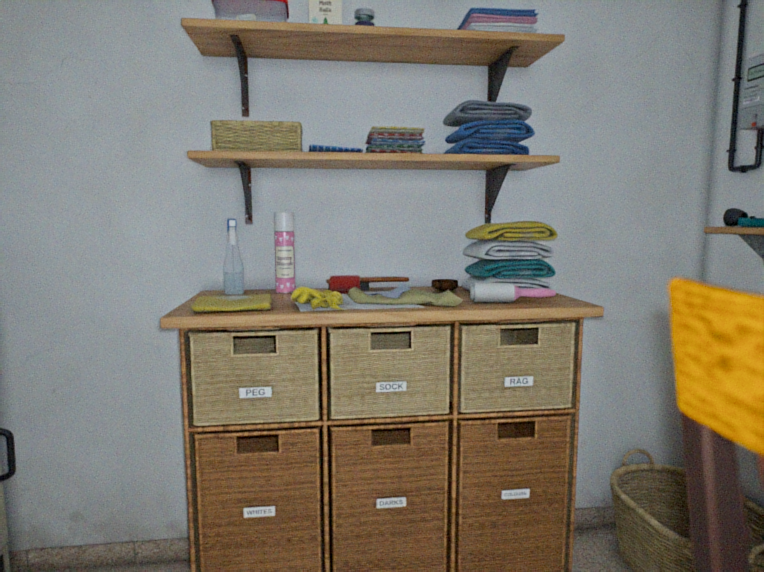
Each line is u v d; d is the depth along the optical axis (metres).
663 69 1.725
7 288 1.556
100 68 1.515
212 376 1.249
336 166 1.557
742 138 1.655
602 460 1.872
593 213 1.755
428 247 1.699
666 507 1.834
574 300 1.408
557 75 1.683
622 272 1.794
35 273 1.560
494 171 1.639
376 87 1.618
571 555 1.425
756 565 1.341
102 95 1.524
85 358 1.608
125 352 1.621
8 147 1.510
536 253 1.489
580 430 1.847
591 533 1.861
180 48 1.535
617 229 1.773
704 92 1.752
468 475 1.365
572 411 1.374
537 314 1.288
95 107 1.526
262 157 1.361
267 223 1.627
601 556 1.734
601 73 1.700
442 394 1.329
